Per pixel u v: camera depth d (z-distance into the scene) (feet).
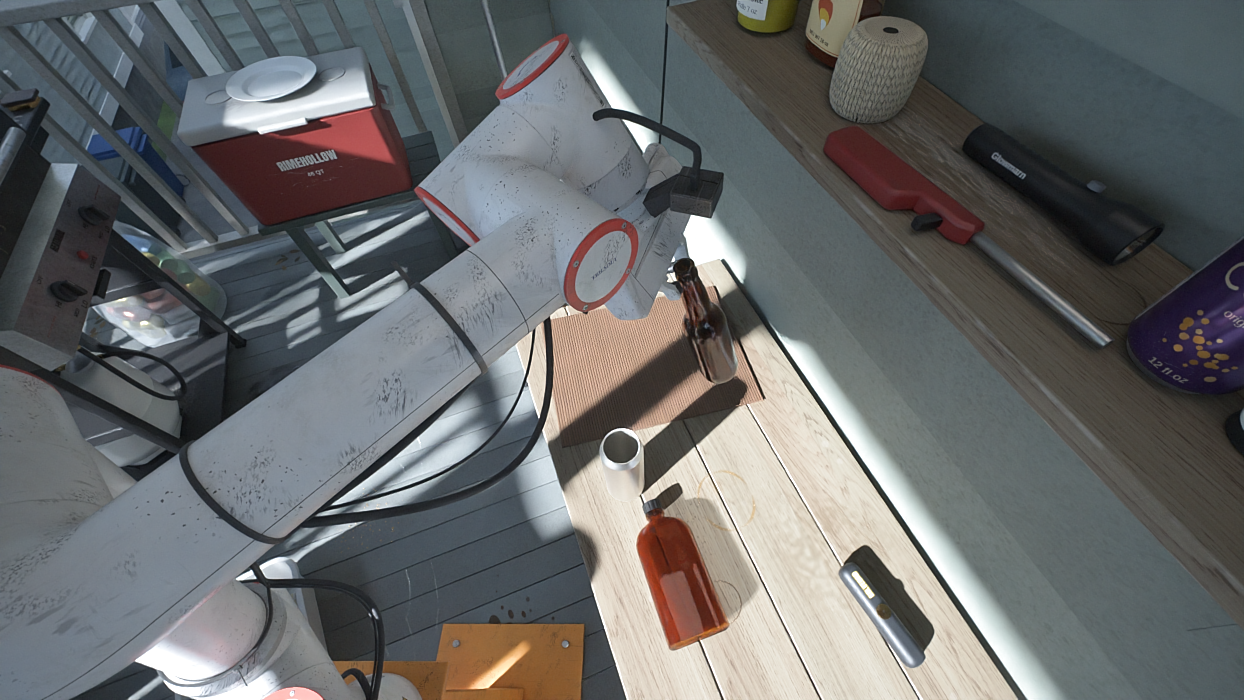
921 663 2.258
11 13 4.668
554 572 4.921
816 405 3.098
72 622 0.786
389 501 5.361
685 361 3.283
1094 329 1.082
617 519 2.742
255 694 1.796
